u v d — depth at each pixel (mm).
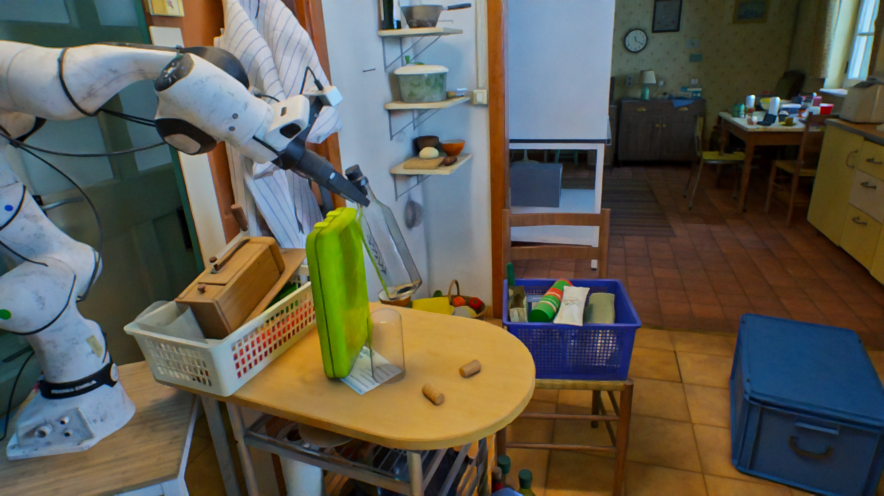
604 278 1752
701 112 5699
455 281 2628
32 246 957
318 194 1726
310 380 1041
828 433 1559
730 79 5826
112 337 1703
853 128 3131
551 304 1495
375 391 998
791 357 1802
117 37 1657
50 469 966
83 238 1579
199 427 2057
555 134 3092
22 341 2230
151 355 1035
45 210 1395
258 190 1291
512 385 997
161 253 1886
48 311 904
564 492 1677
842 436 1543
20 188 919
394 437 877
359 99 1915
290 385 1028
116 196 1682
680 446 1847
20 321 874
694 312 2767
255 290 1141
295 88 1336
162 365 1040
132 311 1773
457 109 2465
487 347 1130
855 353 1809
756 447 1677
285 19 1311
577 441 1893
